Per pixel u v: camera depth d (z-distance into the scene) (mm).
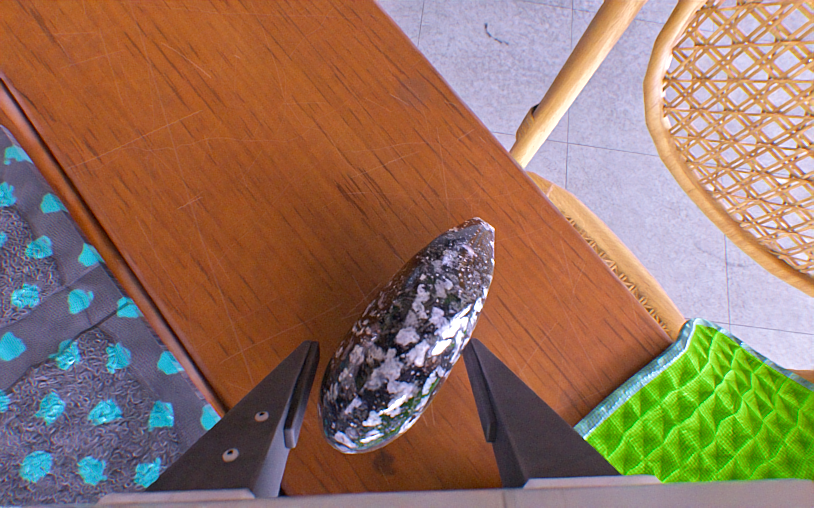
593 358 138
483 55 1037
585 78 349
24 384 120
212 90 148
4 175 132
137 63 148
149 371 123
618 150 1007
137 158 141
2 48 146
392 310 85
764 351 925
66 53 147
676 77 318
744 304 945
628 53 1071
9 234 129
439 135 151
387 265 139
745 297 949
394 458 126
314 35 156
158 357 124
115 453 118
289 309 134
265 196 141
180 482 65
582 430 130
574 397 135
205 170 142
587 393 135
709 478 130
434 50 1029
